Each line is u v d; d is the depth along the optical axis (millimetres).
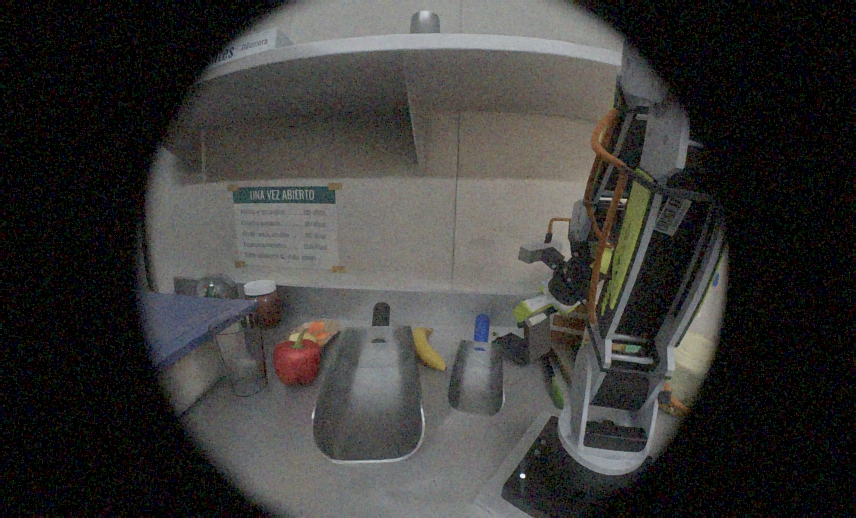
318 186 631
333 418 339
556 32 520
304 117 597
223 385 402
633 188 161
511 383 449
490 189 612
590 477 200
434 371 481
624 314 219
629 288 174
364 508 238
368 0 525
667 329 191
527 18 517
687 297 167
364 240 657
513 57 336
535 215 619
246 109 518
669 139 118
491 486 259
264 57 337
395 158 609
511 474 258
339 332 617
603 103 458
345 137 604
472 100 507
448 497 254
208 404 353
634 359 206
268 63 339
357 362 478
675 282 184
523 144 585
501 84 426
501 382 413
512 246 639
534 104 506
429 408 389
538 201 611
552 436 307
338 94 478
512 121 575
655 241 179
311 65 359
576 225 353
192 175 643
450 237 643
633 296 208
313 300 679
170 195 660
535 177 600
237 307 455
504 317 658
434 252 654
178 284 699
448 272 663
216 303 463
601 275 348
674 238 172
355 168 619
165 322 366
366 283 683
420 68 381
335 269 676
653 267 189
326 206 641
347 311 680
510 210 620
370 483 267
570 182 597
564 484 222
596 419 243
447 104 534
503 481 264
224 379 418
